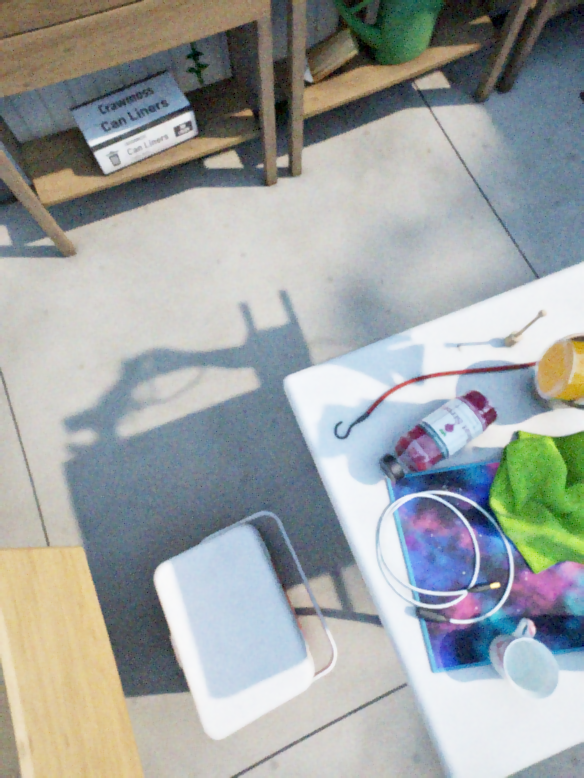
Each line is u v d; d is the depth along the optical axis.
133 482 1.478
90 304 1.660
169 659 1.335
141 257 1.714
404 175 1.808
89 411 1.546
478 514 0.719
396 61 1.658
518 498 0.705
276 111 1.899
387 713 1.296
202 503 1.457
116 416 1.541
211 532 1.432
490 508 0.722
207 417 1.537
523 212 1.753
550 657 0.614
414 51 1.647
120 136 1.467
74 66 1.188
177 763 1.269
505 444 0.754
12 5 1.054
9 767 1.004
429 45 1.691
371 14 1.773
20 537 1.434
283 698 1.008
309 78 1.630
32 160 1.564
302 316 1.642
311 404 0.776
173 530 1.434
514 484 0.708
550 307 0.823
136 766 0.987
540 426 0.763
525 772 1.262
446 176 1.804
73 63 1.182
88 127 1.476
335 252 1.715
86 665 0.942
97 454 1.505
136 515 1.448
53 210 1.771
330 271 1.693
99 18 1.126
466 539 0.709
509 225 1.739
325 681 1.317
